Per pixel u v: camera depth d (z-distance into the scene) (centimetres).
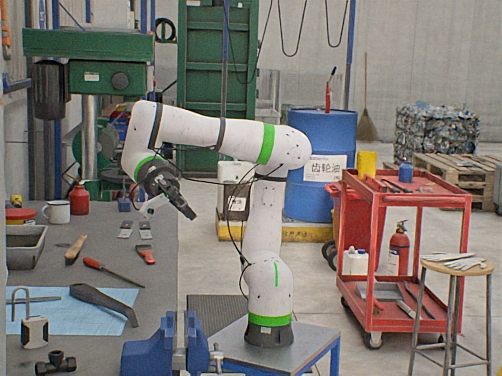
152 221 328.4
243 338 253.6
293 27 1348.4
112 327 207.1
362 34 1360.1
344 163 655.0
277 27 1346.2
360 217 568.2
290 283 247.2
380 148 1285.4
